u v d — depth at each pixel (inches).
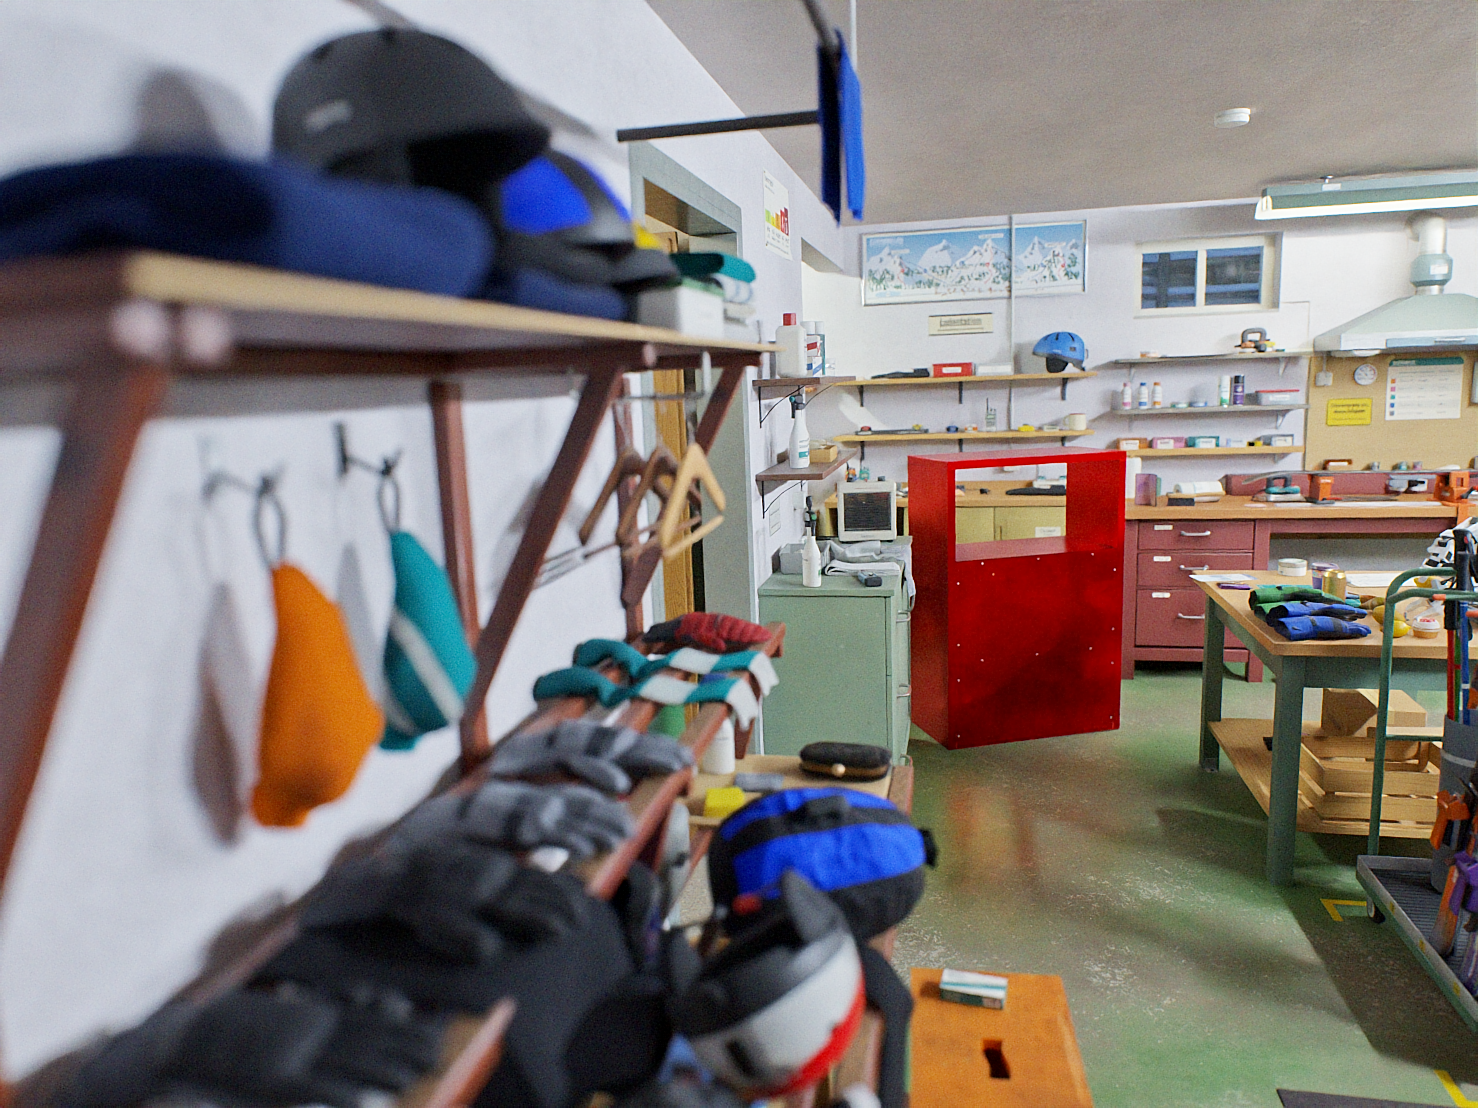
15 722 22.15
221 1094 27.11
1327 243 202.06
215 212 20.25
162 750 34.45
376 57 32.46
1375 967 104.33
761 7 88.54
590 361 48.14
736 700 61.93
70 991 30.91
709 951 56.13
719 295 64.86
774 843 54.19
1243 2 91.98
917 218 213.72
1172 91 121.30
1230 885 121.73
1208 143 151.13
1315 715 178.24
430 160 39.28
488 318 29.21
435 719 43.82
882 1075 48.88
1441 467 203.63
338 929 35.98
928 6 89.88
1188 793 148.12
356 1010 31.03
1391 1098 85.90
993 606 166.02
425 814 44.30
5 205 20.39
